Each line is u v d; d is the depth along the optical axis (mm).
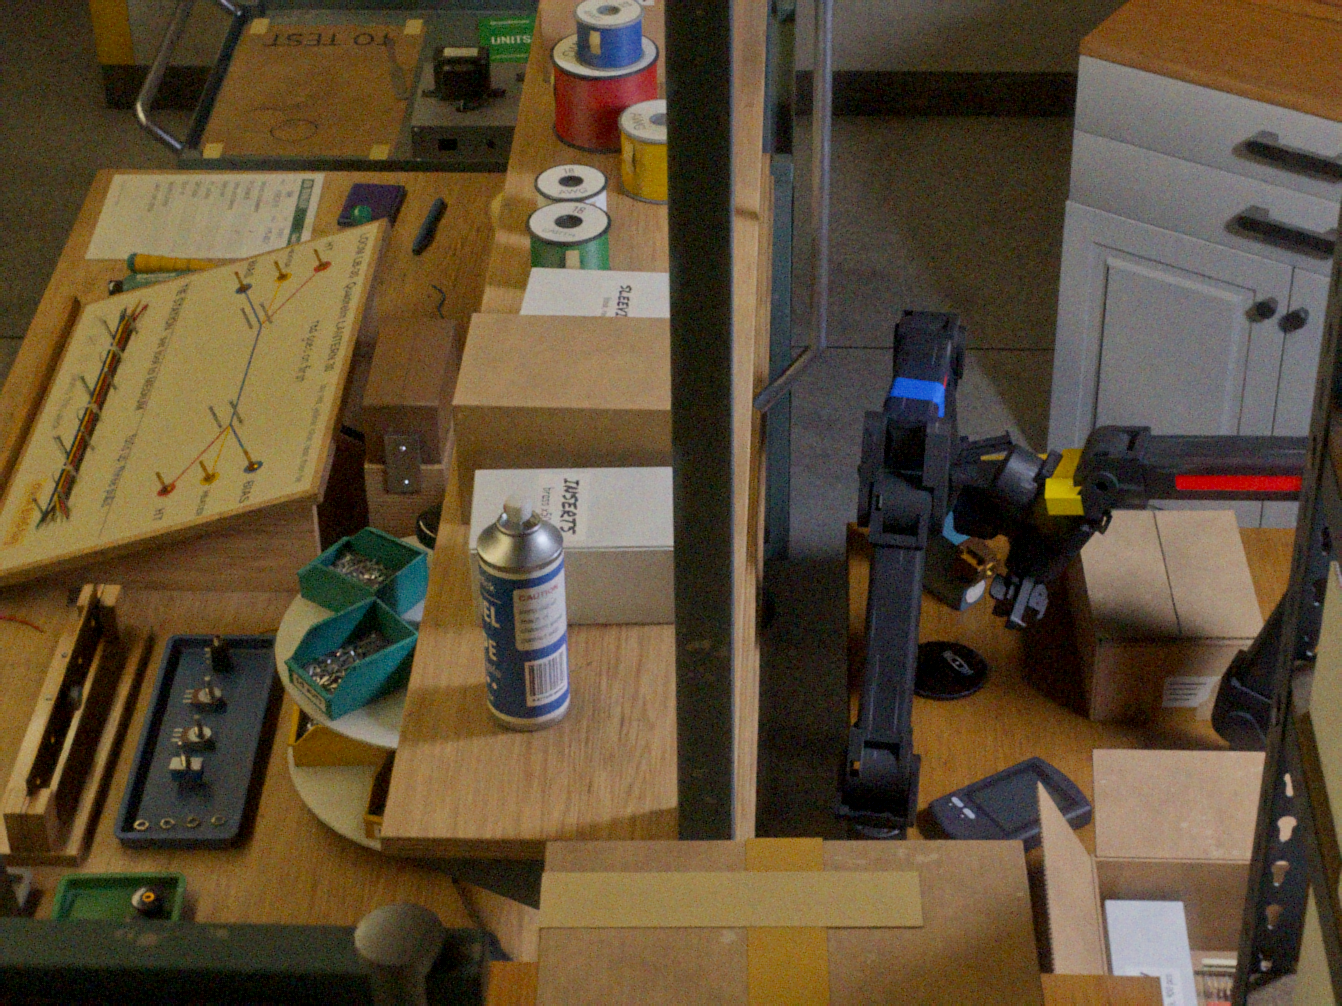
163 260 3504
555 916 1715
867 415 2777
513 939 2550
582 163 2846
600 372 2306
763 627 4347
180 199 3678
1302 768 1666
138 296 3363
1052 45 5668
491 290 2646
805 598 4445
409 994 999
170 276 3463
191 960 1004
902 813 2818
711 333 1773
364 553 2735
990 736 3020
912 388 2830
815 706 4227
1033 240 5349
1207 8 4365
